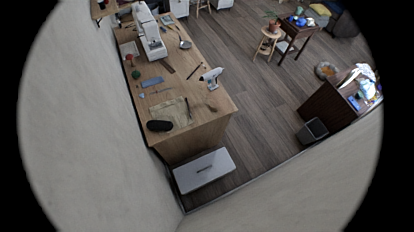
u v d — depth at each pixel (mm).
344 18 2225
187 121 981
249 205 524
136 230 347
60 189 181
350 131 882
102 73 603
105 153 370
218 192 1476
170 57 1240
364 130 589
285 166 1209
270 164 1603
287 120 1843
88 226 200
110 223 260
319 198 258
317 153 872
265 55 2348
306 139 1606
